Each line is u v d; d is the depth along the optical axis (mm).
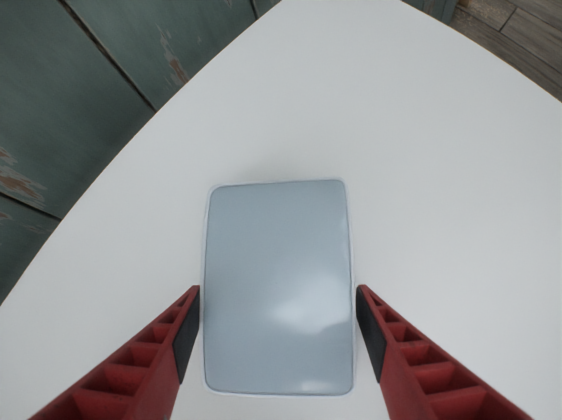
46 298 219
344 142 217
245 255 172
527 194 187
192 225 216
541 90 205
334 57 238
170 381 117
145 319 203
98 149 292
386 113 218
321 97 229
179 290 205
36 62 193
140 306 206
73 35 202
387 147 211
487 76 215
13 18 163
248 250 173
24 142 223
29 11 167
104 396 88
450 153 203
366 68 231
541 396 151
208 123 237
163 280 209
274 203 180
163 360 112
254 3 317
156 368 105
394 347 118
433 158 204
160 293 206
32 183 251
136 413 84
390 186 204
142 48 259
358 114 221
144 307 205
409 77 224
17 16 164
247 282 168
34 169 245
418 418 86
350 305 157
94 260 221
